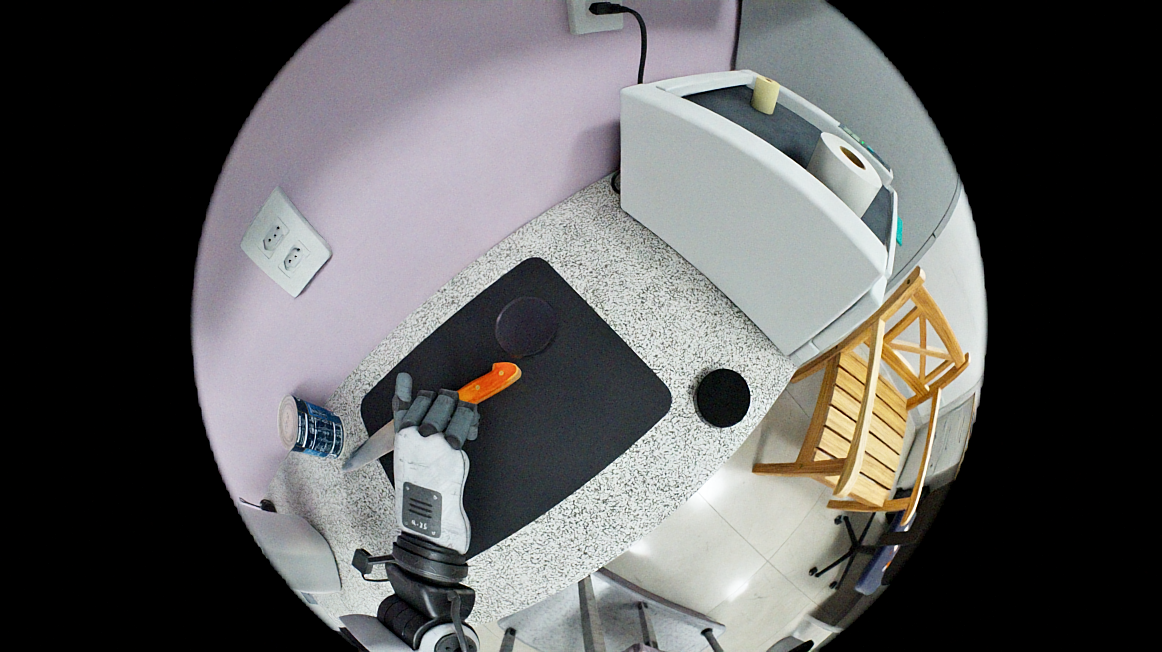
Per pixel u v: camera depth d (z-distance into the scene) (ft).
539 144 1.204
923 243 0.870
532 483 1.010
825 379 2.669
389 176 0.819
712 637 1.663
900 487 2.343
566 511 0.968
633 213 1.436
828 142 0.581
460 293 1.390
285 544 0.388
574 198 1.593
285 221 0.529
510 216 1.436
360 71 0.412
